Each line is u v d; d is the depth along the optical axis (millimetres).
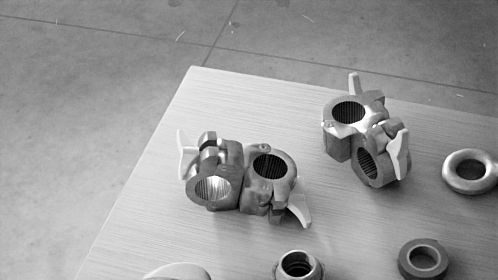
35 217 2636
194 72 1653
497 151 1443
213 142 1377
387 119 1379
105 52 3070
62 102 2937
